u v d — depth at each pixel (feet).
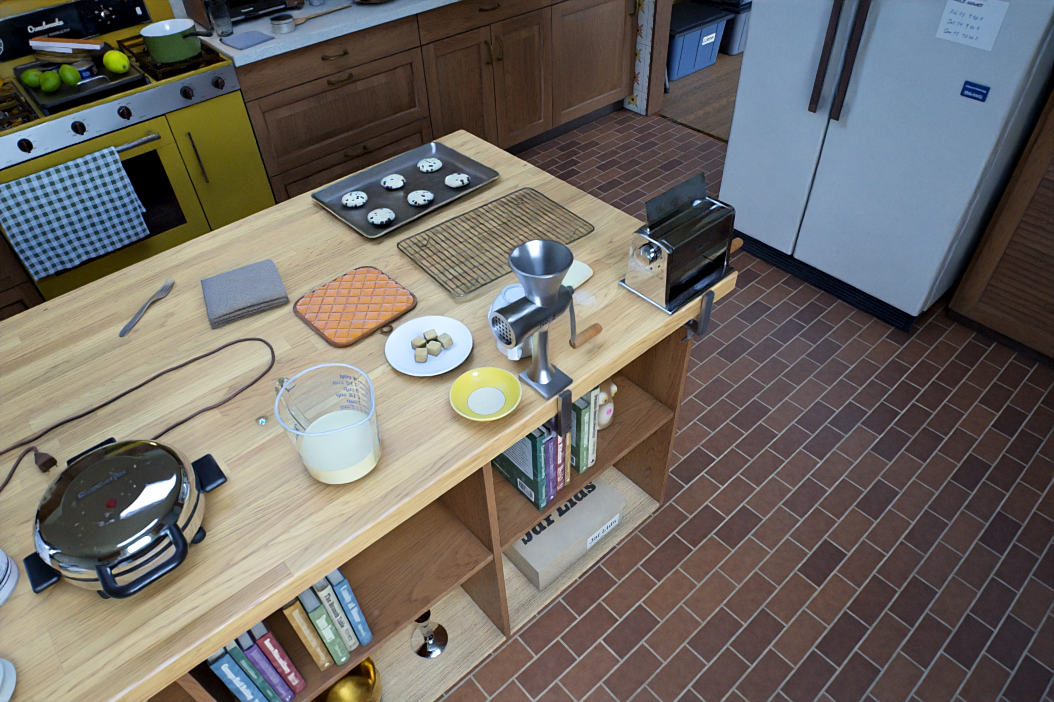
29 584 2.878
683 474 6.812
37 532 2.705
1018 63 5.847
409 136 10.006
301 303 4.193
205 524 3.083
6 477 3.316
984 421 7.144
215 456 3.374
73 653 2.649
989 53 5.985
